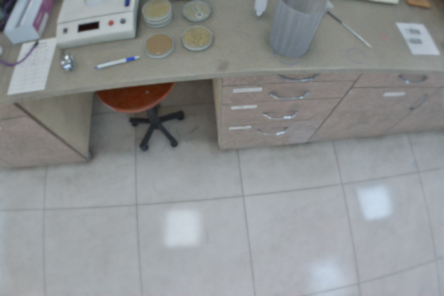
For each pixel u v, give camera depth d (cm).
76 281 135.9
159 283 138.9
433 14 95.5
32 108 96.8
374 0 92.7
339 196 158.9
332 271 144.0
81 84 75.9
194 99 176.8
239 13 87.1
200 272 142.0
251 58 80.7
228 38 83.0
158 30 83.4
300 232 151.2
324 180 162.0
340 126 140.5
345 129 145.4
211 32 83.7
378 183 162.5
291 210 155.3
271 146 168.0
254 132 136.3
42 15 81.4
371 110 124.7
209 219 152.0
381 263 145.6
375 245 149.3
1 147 116.4
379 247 148.9
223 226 151.0
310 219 153.9
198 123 171.2
